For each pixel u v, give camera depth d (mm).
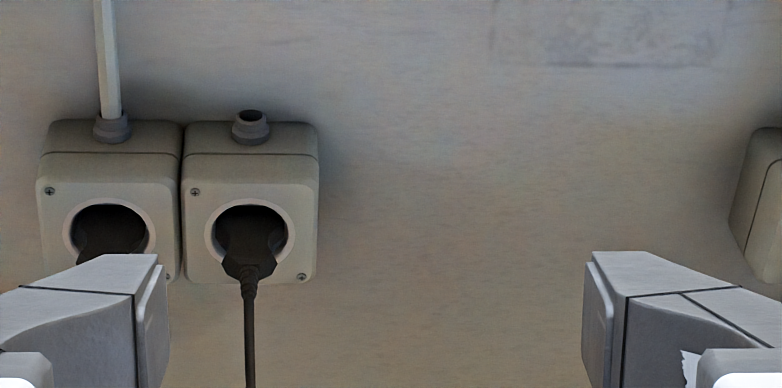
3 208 694
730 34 666
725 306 166
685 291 172
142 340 174
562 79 674
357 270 739
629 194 722
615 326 173
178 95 661
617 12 653
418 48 656
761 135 692
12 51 639
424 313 762
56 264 646
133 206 629
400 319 763
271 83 661
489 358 788
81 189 621
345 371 784
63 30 634
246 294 604
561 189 716
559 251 742
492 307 763
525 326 774
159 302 186
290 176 630
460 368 791
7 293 172
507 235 732
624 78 676
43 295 171
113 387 170
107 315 167
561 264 748
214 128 660
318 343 769
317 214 644
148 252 646
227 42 645
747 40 669
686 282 176
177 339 759
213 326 755
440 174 703
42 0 624
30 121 663
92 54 643
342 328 764
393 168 699
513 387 804
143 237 638
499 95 676
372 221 719
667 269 182
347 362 780
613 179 715
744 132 703
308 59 655
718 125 699
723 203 731
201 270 656
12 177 682
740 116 696
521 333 777
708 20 660
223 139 652
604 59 668
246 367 633
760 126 701
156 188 624
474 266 744
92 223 634
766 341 153
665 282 176
